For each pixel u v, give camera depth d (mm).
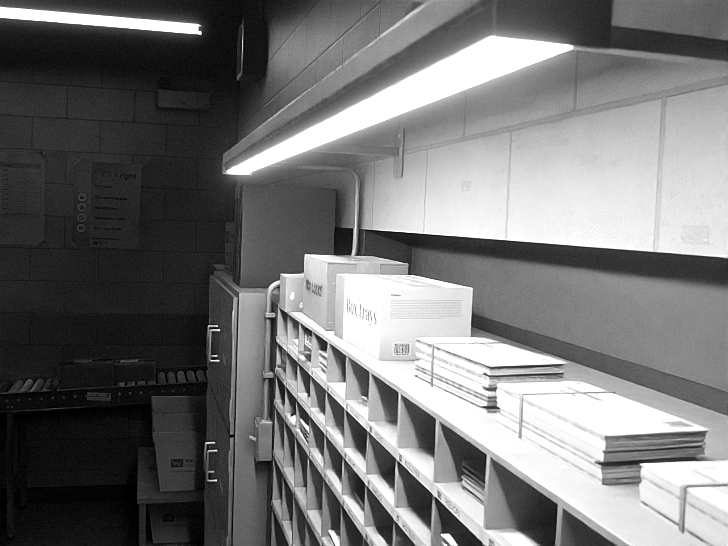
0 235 4837
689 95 864
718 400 1009
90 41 4894
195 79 5075
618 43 665
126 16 3876
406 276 1561
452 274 1896
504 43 467
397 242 2173
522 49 481
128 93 4975
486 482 815
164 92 4959
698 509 578
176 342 5159
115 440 5101
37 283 4913
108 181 4980
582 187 1077
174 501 3633
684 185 870
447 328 1332
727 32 807
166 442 3659
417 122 1743
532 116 1222
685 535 592
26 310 4907
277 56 3664
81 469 5058
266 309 2118
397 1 1902
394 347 1308
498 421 905
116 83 4952
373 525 1255
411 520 1060
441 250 1969
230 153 1784
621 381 1199
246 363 2150
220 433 2419
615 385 1166
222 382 2387
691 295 1062
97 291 5010
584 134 1075
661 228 909
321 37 2735
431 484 961
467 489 931
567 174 1117
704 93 840
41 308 4929
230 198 5185
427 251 2067
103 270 5010
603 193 1027
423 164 1700
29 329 4919
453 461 960
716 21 823
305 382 1820
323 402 1680
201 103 5022
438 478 957
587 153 1067
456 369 1039
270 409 2161
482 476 888
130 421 5117
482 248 1731
